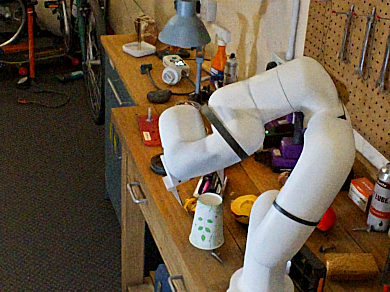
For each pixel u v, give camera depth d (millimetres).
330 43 1840
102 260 2833
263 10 2322
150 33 2749
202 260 1443
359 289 1376
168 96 2286
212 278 1389
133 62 2609
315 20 1910
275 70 1055
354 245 1519
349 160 983
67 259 2822
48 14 4829
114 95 2788
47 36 5360
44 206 3173
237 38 2586
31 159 3567
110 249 2907
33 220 3062
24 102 4190
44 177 3410
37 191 3287
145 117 2043
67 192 3297
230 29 2649
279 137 1923
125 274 2319
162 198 1656
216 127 1053
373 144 1676
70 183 3375
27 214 3102
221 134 1044
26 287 2637
